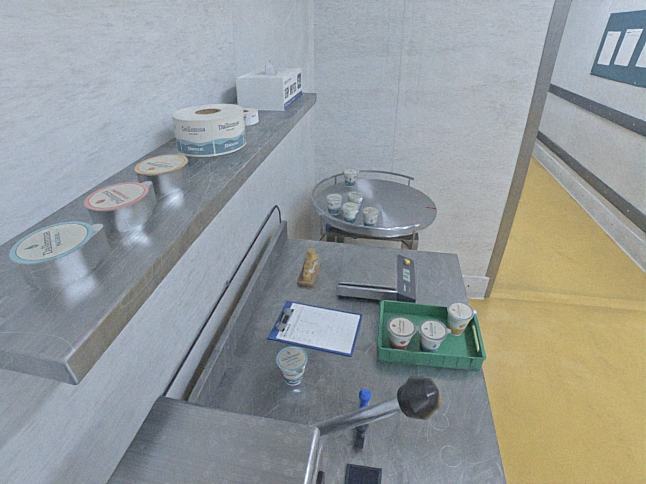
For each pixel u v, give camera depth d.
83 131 0.472
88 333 0.263
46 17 0.395
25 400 0.412
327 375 0.893
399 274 1.176
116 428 0.583
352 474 0.670
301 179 1.936
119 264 0.340
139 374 0.645
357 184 1.893
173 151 0.628
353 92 1.855
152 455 0.284
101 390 0.543
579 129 3.682
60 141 0.435
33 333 0.260
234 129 0.604
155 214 0.428
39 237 0.326
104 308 0.287
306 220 2.178
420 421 0.778
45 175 0.418
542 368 1.835
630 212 2.769
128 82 0.550
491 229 2.103
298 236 1.992
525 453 1.453
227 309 1.067
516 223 3.201
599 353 1.906
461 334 0.998
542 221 3.234
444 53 1.679
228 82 0.925
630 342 1.969
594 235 3.018
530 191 3.809
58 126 0.430
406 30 1.658
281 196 1.568
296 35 1.542
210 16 0.783
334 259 1.325
